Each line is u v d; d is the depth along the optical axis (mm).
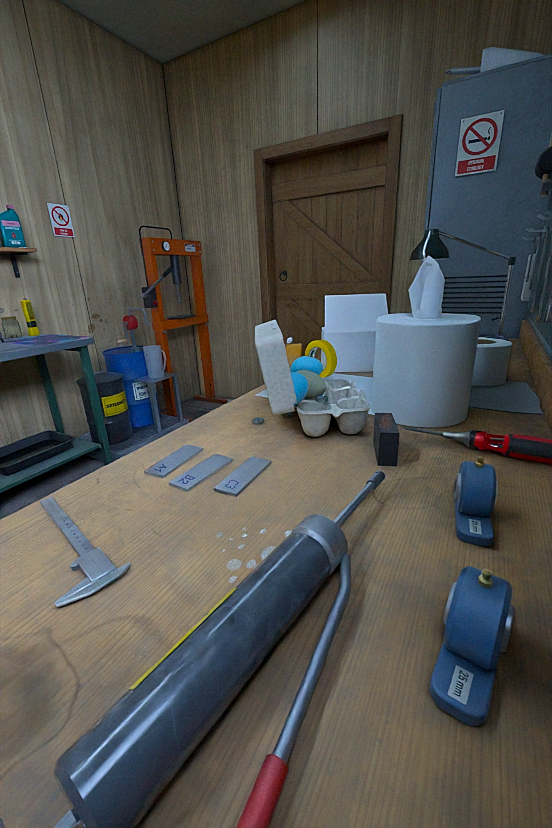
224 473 595
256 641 274
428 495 513
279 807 218
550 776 226
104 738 209
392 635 318
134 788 198
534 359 1025
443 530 443
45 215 2419
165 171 3214
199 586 378
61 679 295
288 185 2945
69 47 2405
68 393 2724
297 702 256
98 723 220
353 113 2477
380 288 2741
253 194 3008
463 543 420
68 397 2728
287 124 2707
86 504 528
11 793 230
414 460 608
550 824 207
